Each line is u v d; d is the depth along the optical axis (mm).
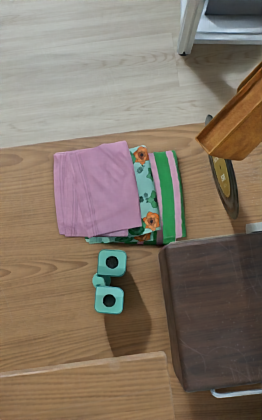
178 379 987
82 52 2012
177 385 1073
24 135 1981
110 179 1092
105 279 1022
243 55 2011
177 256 904
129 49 2013
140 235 1088
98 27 2022
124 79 2002
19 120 1986
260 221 1106
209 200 1110
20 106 1992
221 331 892
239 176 1115
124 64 2007
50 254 1099
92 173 1098
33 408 622
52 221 1106
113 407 622
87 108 1991
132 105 1992
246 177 1115
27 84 2000
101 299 987
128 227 1076
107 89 1998
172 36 2018
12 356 1079
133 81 2001
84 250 1100
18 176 1115
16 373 628
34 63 2008
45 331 1084
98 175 1095
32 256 1098
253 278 900
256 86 761
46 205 1109
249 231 1041
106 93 1996
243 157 865
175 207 1094
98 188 1093
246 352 888
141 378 625
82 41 2016
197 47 2014
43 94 1996
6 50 2013
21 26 2022
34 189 1112
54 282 1093
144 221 1083
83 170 1101
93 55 2011
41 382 625
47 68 2006
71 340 1082
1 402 623
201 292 898
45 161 1118
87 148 1121
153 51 2012
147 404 623
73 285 1093
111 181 1091
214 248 905
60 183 1109
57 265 1097
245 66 2007
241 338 891
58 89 1998
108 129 1983
